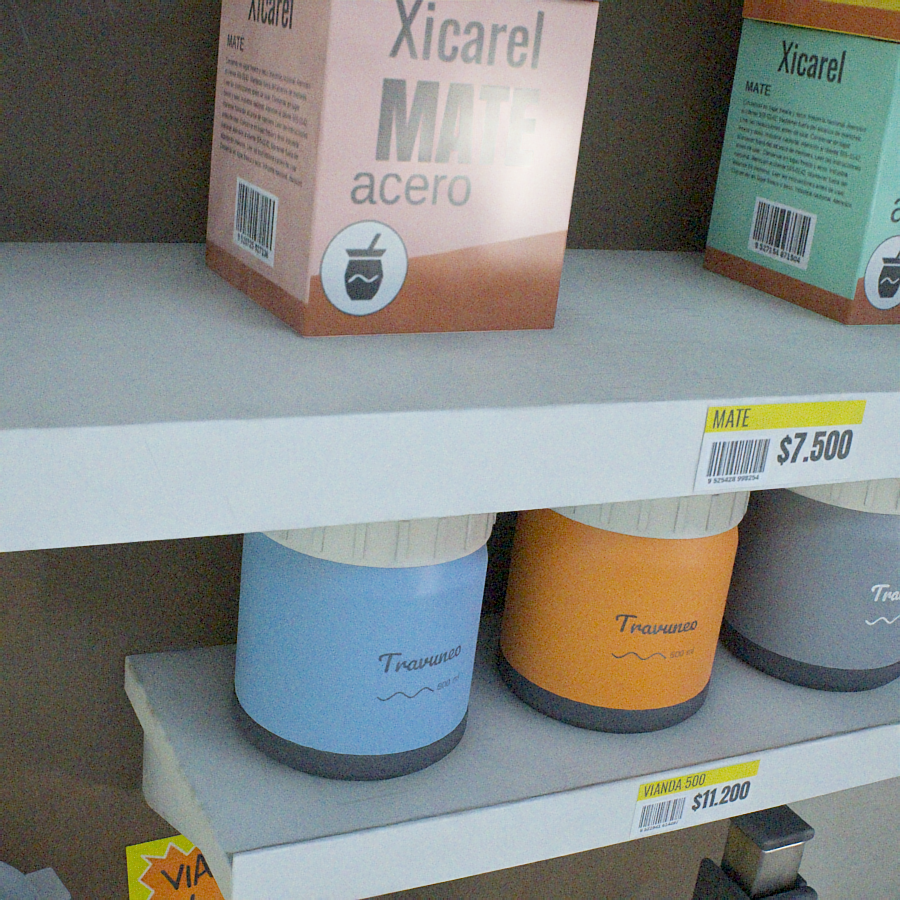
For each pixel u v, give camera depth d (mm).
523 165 439
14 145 495
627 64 597
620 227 627
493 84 423
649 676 563
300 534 487
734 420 389
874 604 613
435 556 491
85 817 612
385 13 397
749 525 640
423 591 495
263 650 513
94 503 311
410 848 488
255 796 503
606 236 625
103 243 520
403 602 493
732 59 621
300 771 523
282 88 424
